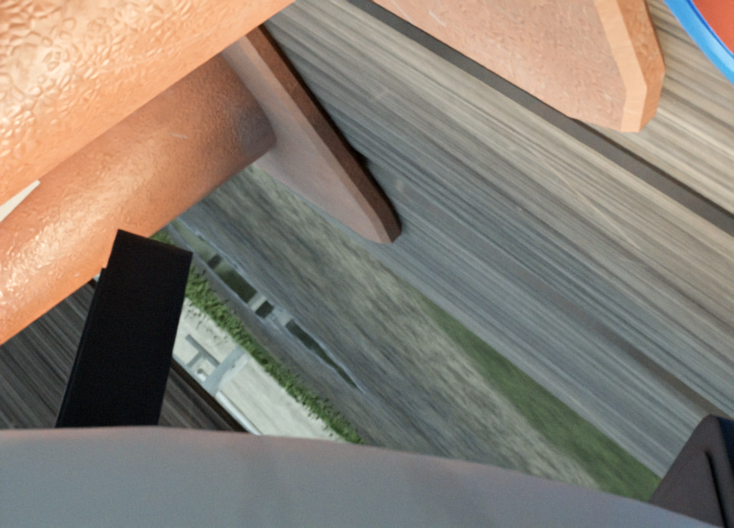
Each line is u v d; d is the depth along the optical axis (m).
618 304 0.463
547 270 0.499
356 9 0.439
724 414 0.471
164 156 0.591
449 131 0.463
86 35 0.261
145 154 0.586
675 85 0.303
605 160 0.372
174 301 0.069
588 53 0.294
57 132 0.275
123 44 0.268
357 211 0.613
